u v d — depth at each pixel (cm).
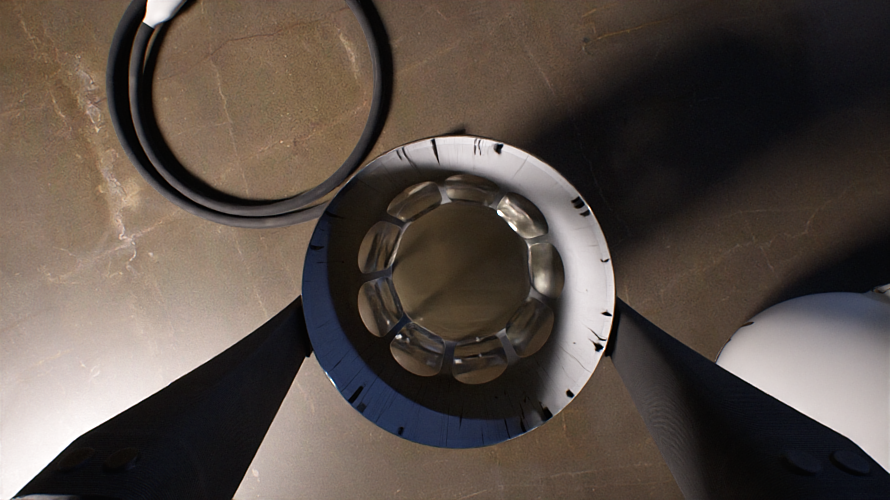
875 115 20.7
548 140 21.4
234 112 22.0
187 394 8.5
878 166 20.7
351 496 22.0
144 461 6.9
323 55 21.8
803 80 20.8
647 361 10.3
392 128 21.7
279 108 21.9
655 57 21.1
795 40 20.8
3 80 22.5
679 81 21.0
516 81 21.4
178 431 7.6
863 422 13.0
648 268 21.2
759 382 16.1
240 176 22.1
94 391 22.6
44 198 22.5
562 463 21.5
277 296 22.1
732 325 21.1
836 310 15.9
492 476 21.7
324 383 22.0
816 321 15.9
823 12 20.7
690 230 21.1
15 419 22.8
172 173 21.8
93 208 22.4
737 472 7.1
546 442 21.6
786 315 17.1
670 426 9.2
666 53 21.0
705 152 21.0
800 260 20.9
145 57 22.2
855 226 20.8
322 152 21.9
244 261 22.1
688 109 21.0
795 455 6.7
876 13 20.6
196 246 22.2
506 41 21.4
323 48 21.8
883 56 20.6
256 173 22.0
